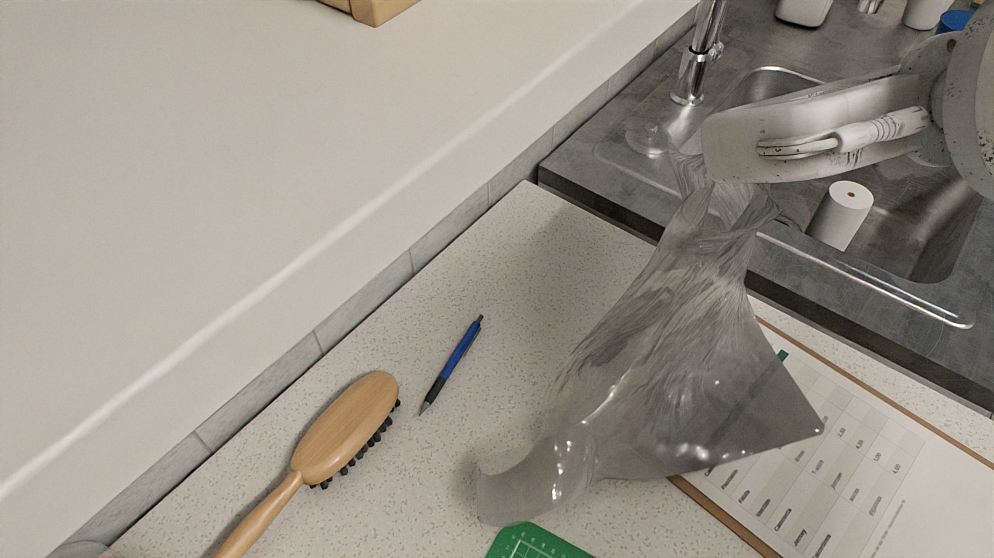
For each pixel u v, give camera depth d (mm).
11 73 170
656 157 896
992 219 815
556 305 732
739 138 306
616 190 856
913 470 600
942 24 1005
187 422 123
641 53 1044
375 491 594
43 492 103
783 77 1044
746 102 1079
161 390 113
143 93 164
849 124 263
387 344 698
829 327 743
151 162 146
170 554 558
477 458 614
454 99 162
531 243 794
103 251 129
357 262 142
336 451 579
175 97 162
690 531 569
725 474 598
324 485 591
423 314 724
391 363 683
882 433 625
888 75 320
